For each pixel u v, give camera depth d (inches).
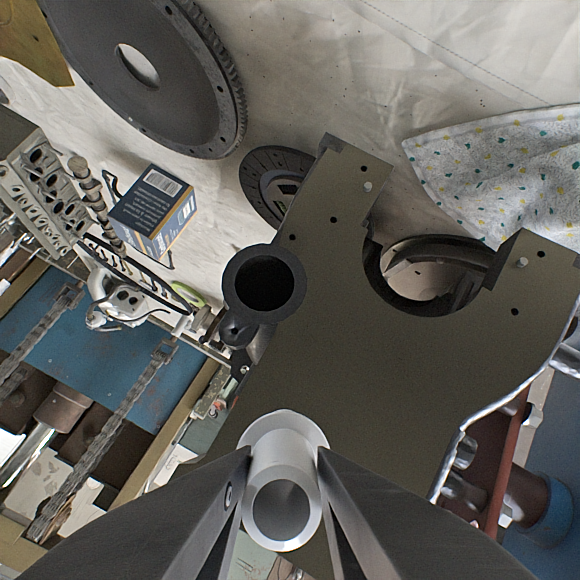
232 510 4.60
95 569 2.67
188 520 3.29
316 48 17.16
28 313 89.96
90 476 87.77
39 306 90.71
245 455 4.97
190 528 3.17
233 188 28.84
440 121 17.09
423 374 12.36
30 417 89.47
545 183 16.03
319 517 4.24
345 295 12.90
